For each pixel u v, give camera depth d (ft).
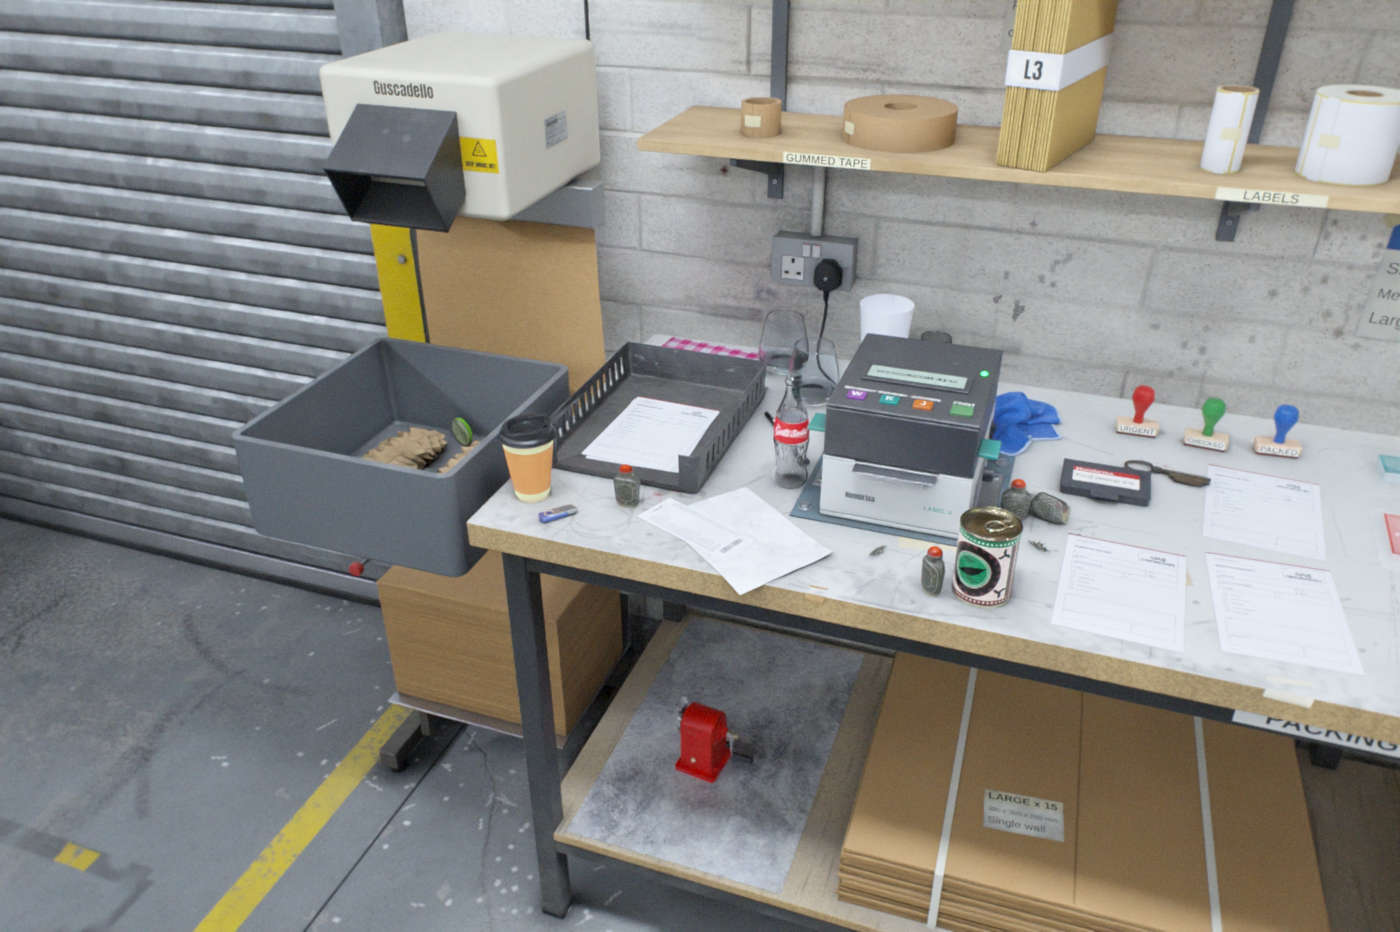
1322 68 5.111
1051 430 5.682
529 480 5.026
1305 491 5.155
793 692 7.001
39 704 8.016
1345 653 4.148
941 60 5.657
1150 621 4.320
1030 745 6.035
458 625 6.750
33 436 9.469
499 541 4.966
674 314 6.918
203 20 6.848
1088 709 6.279
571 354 6.584
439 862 6.756
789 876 5.776
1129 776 5.836
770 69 5.978
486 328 6.701
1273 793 5.731
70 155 7.770
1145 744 6.038
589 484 5.257
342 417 6.145
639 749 6.575
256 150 7.183
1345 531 4.866
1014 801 5.687
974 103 5.702
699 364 6.103
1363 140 4.582
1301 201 4.619
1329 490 5.165
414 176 5.031
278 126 7.041
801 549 4.760
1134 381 6.113
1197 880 5.262
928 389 4.809
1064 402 5.974
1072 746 6.027
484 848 6.846
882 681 7.090
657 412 5.868
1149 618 4.336
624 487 5.001
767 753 6.540
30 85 7.581
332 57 6.687
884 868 5.414
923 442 4.630
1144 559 4.685
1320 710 3.955
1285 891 5.207
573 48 5.758
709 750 6.260
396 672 7.174
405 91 5.215
